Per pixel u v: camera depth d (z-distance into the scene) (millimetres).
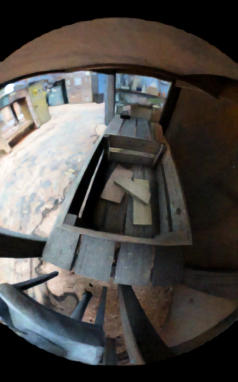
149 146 388
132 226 321
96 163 343
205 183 369
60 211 341
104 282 379
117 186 383
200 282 162
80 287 356
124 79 1542
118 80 1630
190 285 190
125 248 292
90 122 1336
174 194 268
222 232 230
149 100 1992
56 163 803
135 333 67
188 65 64
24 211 542
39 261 398
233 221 195
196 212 401
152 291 355
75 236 300
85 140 1024
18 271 325
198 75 128
